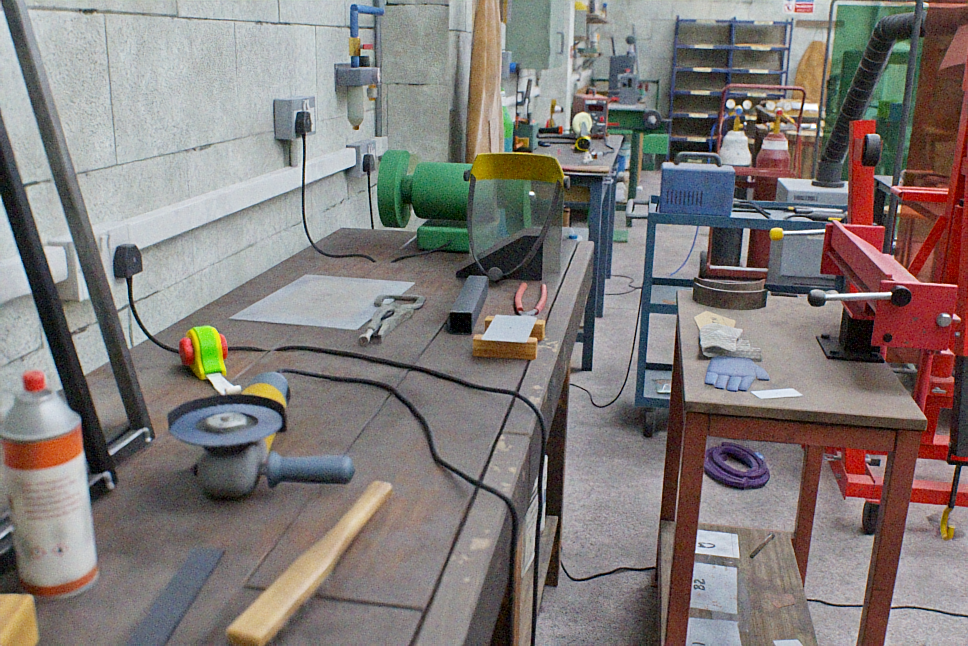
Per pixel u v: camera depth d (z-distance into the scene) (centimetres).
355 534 87.9
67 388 97.9
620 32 1126.0
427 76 270.3
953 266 279.4
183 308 166.9
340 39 239.3
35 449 76.6
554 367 146.0
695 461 167.2
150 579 84.6
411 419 122.1
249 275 194.2
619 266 628.3
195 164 167.7
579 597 250.1
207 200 166.6
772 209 361.1
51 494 78.1
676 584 174.6
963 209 270.4
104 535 91.8
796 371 179.5
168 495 100.3
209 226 174.9
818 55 1084.5
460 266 199.0
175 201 161.4
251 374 137.3
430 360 144.9
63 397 126.9
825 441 161.9
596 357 443.9
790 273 481.9
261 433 96.4
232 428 97.3
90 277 107.4
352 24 234.0
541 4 486.8
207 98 170.3
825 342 195.1
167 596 81.2
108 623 77.9
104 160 139.1
